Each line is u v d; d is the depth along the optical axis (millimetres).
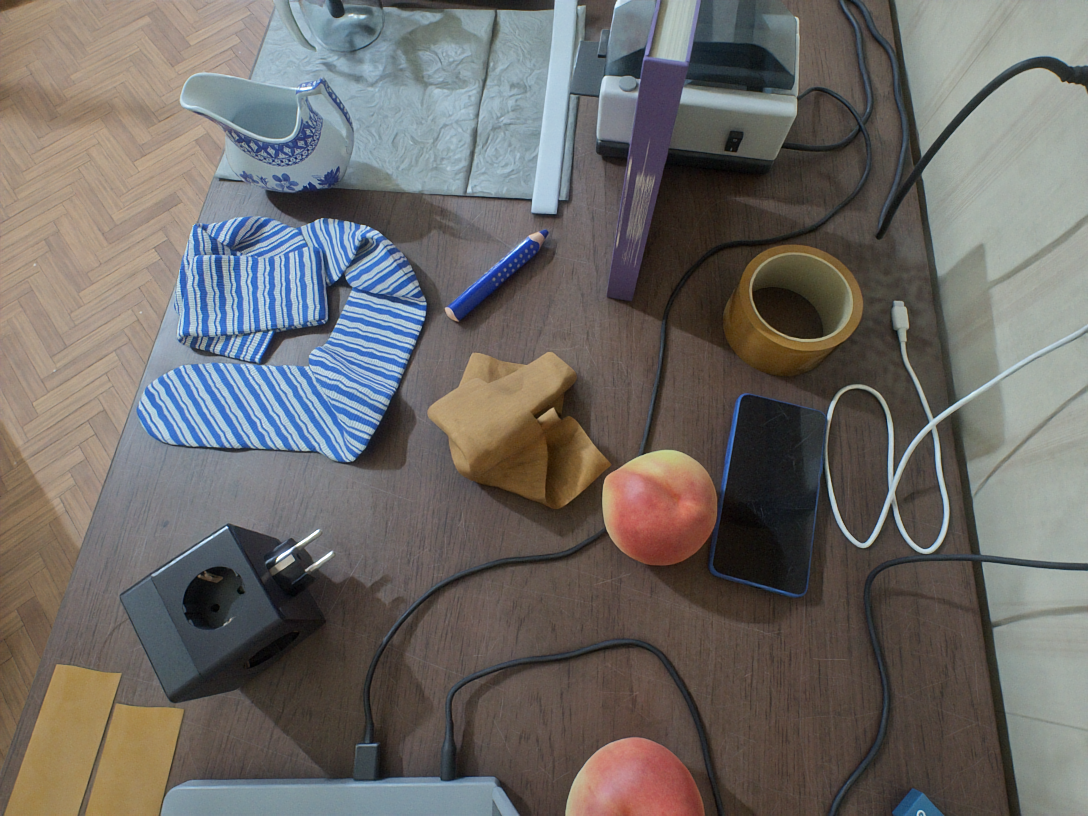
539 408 450
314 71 617
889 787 390
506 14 635
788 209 550
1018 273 437
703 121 511
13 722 1075
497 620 429
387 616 431
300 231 543
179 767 399
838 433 474
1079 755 354
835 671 415
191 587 367
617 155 564
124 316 1362
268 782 385
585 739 402
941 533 444
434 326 512
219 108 493
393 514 456
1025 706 397
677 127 521
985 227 477
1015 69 324
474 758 399
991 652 432
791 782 392
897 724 403
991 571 439
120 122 1564
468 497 460
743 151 534
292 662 421
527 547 447
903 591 432
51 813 390
